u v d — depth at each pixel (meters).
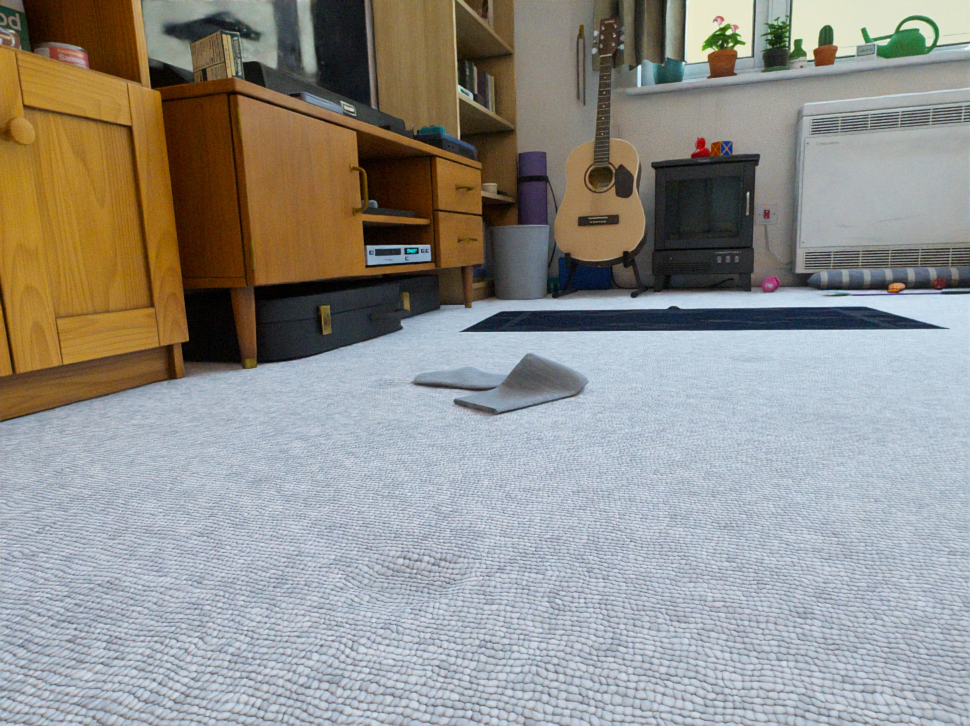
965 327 1.340
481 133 2.942
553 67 2.857
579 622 0.337
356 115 1.488
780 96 2.597
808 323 1.471
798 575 0.376
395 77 2.266
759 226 2.705
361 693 0.288
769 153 2.645
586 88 2.828
